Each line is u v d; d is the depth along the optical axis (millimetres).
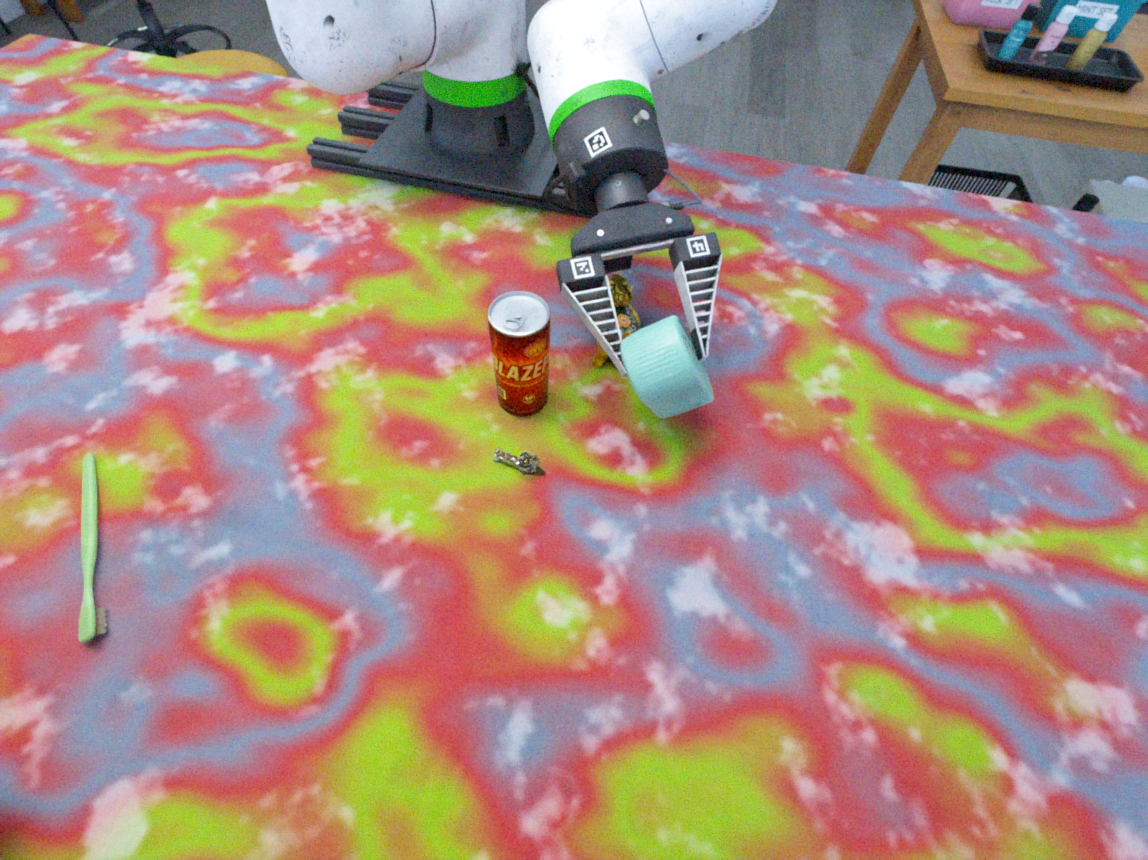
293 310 646
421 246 717
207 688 424
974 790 407
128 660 433
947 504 538
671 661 448
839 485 545
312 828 379
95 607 444
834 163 2505
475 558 489
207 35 2956
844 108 2788
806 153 2542
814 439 574
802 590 485
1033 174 2518
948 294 706
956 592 489
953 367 637
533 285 685
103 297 646
